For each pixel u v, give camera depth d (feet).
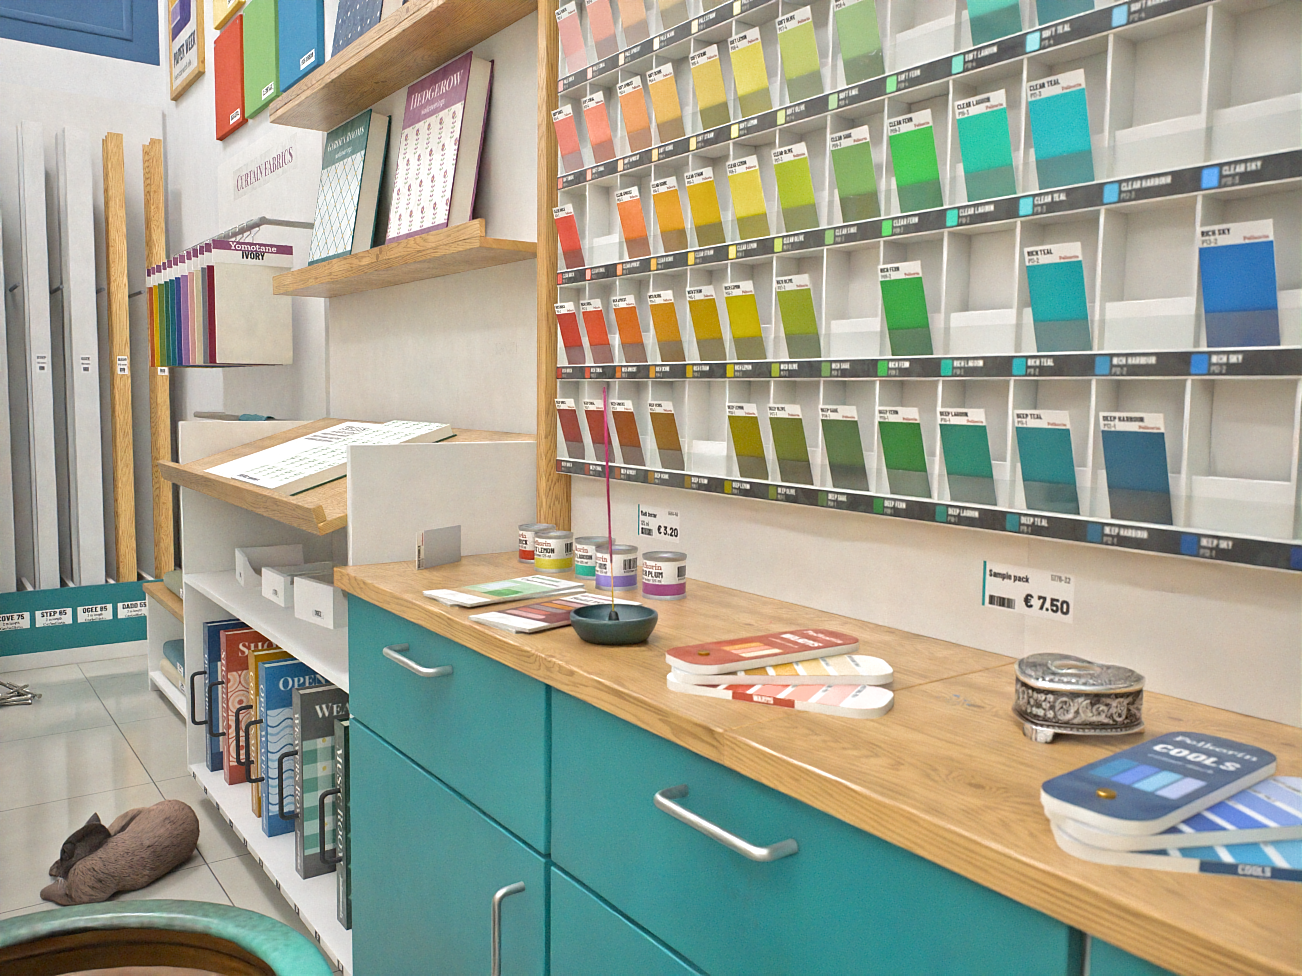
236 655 8.397
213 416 11.429
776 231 4.367
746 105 4.504
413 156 7.072
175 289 10.498
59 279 13.841
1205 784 2.235
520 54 6.337
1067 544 3.482
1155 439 3.042
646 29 5.067
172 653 11.574
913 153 3.733
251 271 9.358
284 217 10.219
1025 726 2.814
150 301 11.594
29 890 7.318
